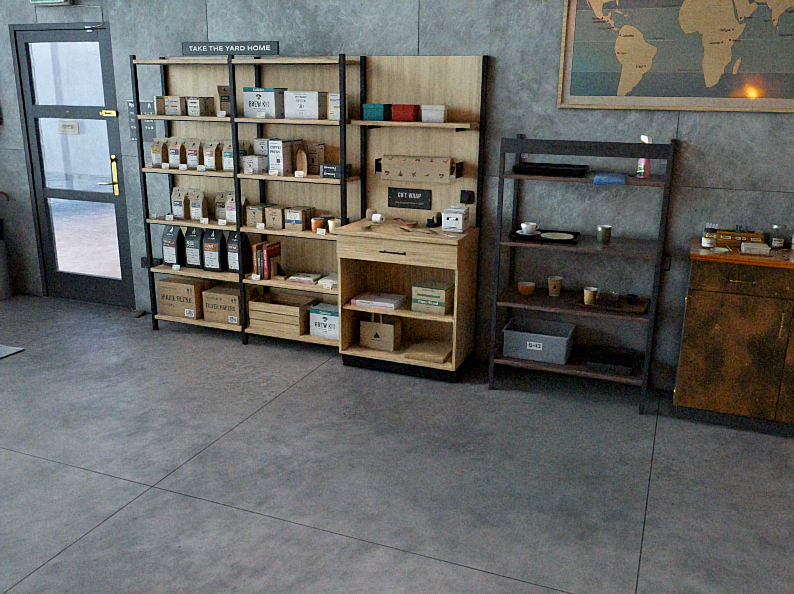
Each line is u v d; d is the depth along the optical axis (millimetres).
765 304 3633
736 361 3754
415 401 4170
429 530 2945
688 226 4097
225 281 5394
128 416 3931
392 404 4126
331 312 4796
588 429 3851
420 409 4066
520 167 4014
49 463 3430
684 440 3742
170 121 5218
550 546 2852
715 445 3693
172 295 5226
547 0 4074
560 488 3272
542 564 2742
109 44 5256
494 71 4282
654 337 4325
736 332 3718
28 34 5522
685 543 2882
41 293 6153
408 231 4326
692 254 3693
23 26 5508
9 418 3889
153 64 4759
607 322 4407
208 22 4908
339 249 4426
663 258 4192
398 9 4402
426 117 4304
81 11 5273
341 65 4275
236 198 4783
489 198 4487
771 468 3472
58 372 4524
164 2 4996
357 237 4360
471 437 3744
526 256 4492
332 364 4716
